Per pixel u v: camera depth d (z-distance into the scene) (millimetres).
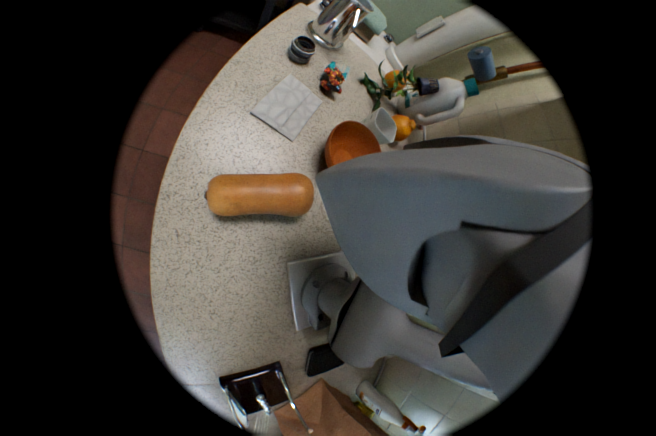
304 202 171
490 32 186
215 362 117
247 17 457
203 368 101
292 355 205
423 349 109
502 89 293
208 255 138
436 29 273
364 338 134
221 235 150
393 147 385
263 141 180
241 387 121
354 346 133
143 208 410
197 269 127
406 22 401
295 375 203
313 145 233
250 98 157
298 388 203
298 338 216
